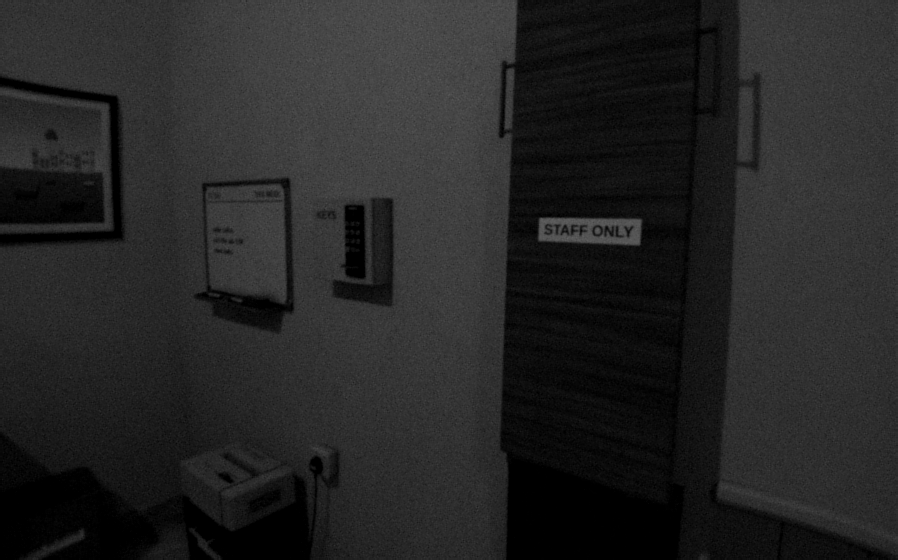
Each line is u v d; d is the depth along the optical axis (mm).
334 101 1560
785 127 853
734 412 939
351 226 1419
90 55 1978
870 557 823
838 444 837
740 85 890
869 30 772
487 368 1282
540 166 1006
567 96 964
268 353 1905
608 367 939
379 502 1582
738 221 912
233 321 2047
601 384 949
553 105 983
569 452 996
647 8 865
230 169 1968
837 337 829
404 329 1454
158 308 2281
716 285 943
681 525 1014
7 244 1821
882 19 763
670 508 924
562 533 1078
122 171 2116
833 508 848
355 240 1414
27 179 1845
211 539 1684
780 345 884
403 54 1371
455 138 1286
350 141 1530
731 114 904
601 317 943
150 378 2269
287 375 1838
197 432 2350
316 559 1830
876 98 772
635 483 918
